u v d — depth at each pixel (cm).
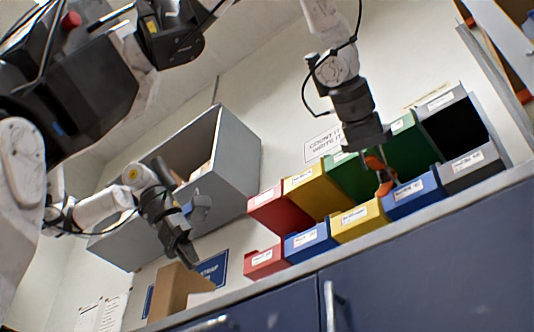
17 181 57.5
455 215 54.5
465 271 49.1
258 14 258.5
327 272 63.2
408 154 119.2
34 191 59.7
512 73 112.7
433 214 56.9
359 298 56.8
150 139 310.1
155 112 312.1
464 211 53.9
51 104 72.7
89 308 220.1
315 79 92.4
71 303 239.4
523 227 47.2
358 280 58.7
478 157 92.1
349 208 135.9
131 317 187.8
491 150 90.8
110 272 228.3
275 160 185.5
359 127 93.1
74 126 76.2
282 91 218.3
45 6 78.6
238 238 170.2
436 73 149.8
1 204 54.9
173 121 299.6
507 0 98.2
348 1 230.3
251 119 222.6
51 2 73.2
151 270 200.3
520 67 54.6
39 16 70.1
